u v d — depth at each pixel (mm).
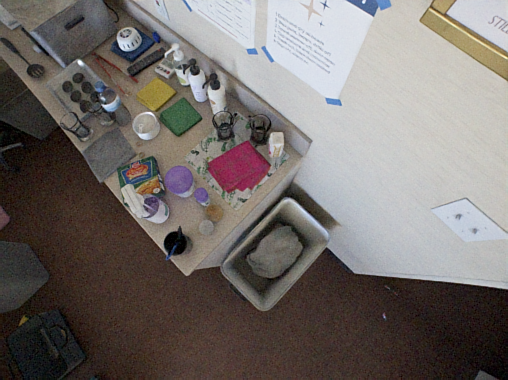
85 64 952
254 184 850
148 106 926
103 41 1016
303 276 1628
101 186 1786
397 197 663
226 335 1530
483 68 304
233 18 614
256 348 1509
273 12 505
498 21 259
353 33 410
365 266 1288
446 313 1551
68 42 910
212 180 856
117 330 1529
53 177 1804
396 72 405
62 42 894
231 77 849
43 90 962
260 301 1192
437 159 469
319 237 1239
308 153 874
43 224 1709
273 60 632
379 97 473
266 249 1299
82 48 967
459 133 394
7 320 1535
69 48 928
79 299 1576
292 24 495
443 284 1601
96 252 1661
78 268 1630
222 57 811
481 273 603
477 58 289
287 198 1148
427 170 510
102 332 1523
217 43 765
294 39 524
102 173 856
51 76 980
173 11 803
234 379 1458
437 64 344
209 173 862
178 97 943
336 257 1575
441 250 670
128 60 984
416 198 603
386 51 390
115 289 1598
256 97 827
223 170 851
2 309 1424
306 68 567
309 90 621
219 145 889
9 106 1521
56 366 1455
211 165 851
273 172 864
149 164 832
